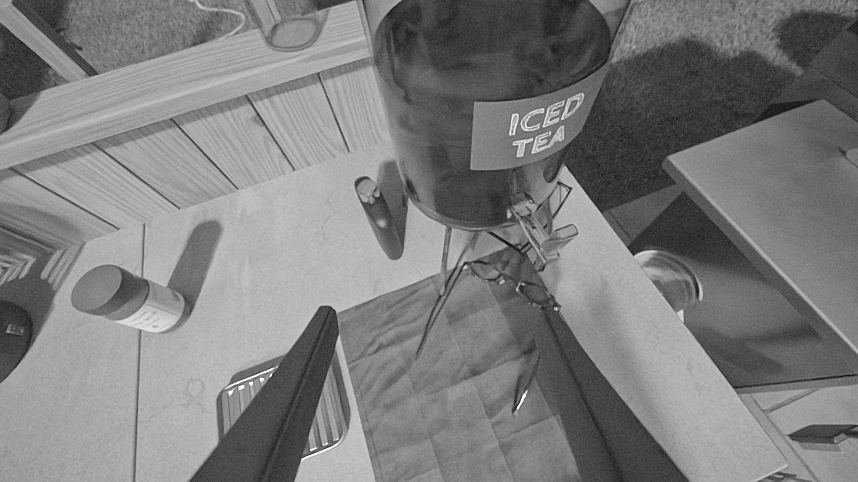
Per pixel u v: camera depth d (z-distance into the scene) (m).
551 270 0.499
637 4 2.267
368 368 0.455
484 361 0.447
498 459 0.395
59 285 0.555
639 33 2.104
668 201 1.569
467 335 0.465
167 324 0.479
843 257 0.489
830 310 0.458
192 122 0.485
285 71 0.421
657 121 1.776
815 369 0.813
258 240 0.565
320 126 0.566
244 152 0.556
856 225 0.510
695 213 0.972
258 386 0.440
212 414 0.445
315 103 0.528
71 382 0.480
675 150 1.690
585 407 0.066
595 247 0.511
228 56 0.425
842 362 0.754
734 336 0.993
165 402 0.457
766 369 0.934
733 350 1.013
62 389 0.476
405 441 0.412
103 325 0.516
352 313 0.492
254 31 0.447
